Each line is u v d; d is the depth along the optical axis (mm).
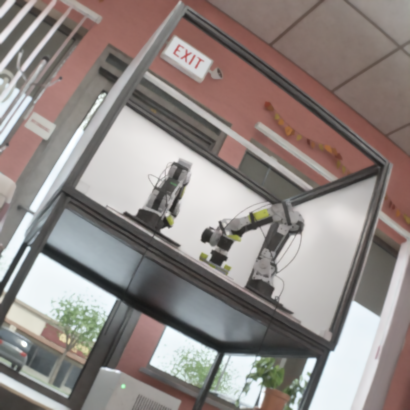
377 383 3454
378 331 3677
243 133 3600
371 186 2500
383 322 3686
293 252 2818
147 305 2631
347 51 3597
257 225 2252
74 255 2378
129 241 1784
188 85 3503
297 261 2729
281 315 1975
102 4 3369
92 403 1963
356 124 4099
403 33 3224
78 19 3267
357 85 3851
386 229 3978
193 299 2182
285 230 2159
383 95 3813
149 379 2930
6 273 2379
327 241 2583
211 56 3642
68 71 3156
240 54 2197
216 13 3761
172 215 2436
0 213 1100
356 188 2613
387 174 2409
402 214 4097
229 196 3075
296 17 3526
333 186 2756
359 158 4023
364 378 3513
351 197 2609
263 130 3599
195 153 3036
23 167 2905
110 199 2747
